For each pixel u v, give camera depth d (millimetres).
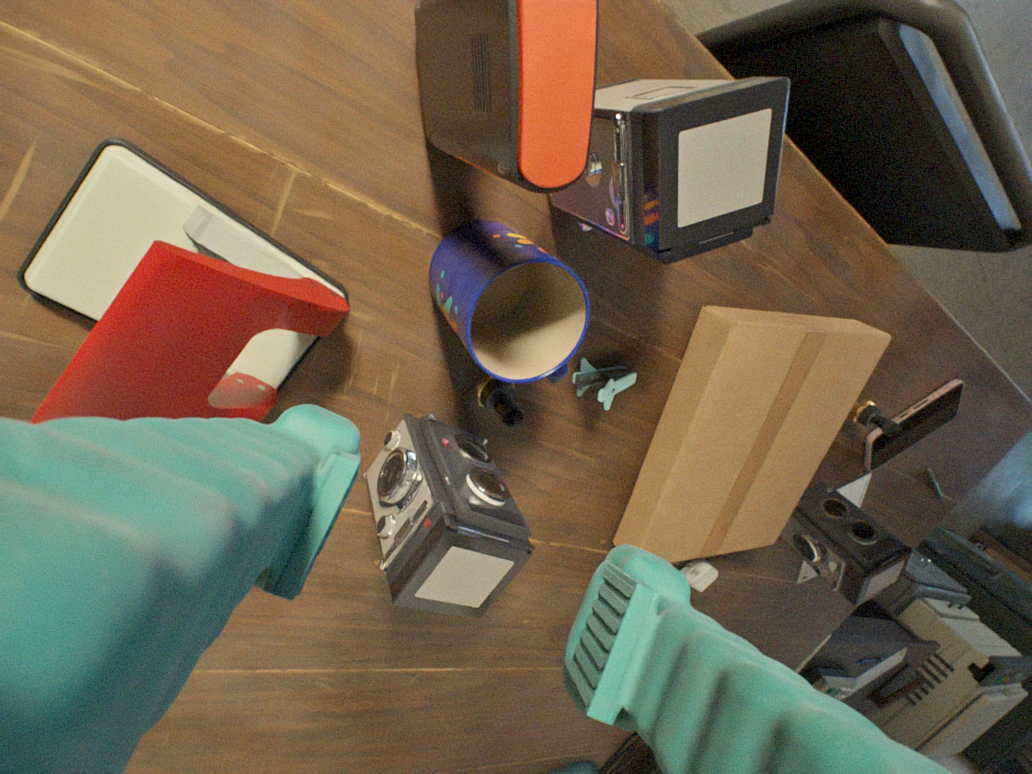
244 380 330
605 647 144
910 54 387
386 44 296
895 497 858
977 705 1645
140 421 76
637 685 138
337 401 400
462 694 680
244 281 238
